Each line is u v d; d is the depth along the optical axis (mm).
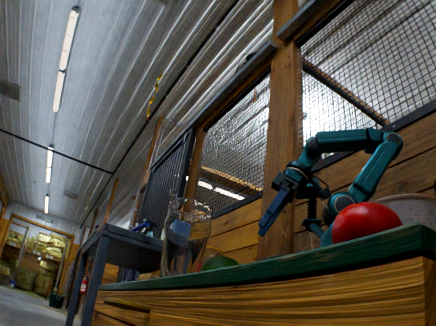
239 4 3239
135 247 1352
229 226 1909
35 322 3404
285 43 2070
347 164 1232
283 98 1839
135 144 6261
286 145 1641
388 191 1005
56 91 4782
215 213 2128
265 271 229
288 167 742
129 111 5290
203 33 3671
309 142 737
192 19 3500
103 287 765
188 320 304
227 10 3153
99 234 1321
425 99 3945
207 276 304
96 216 11330
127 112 5327
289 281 203
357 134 710
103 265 1202
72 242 12528
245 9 3289
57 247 15538
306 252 201
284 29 1976
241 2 3212
